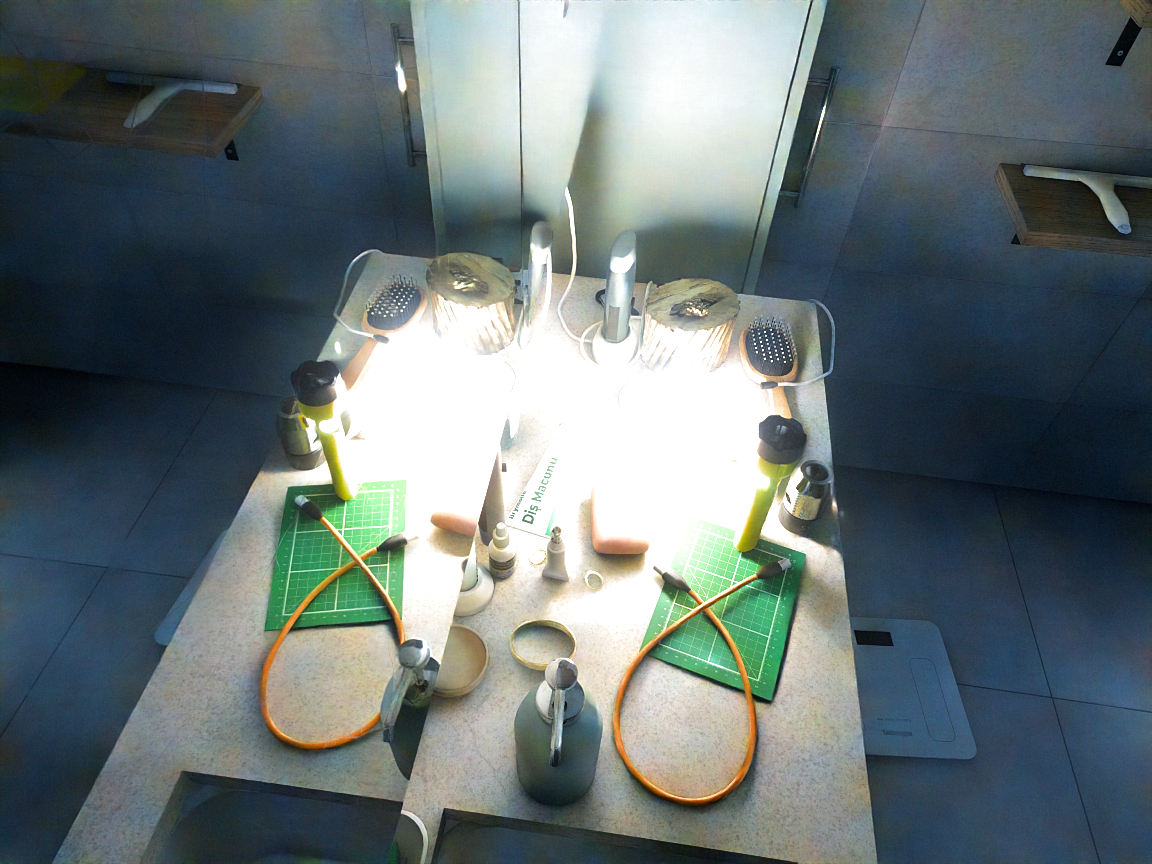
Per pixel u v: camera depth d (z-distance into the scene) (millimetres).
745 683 775
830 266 1687
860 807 712
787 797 715
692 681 783
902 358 1838
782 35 980
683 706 766
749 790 717
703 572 864
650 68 1027
